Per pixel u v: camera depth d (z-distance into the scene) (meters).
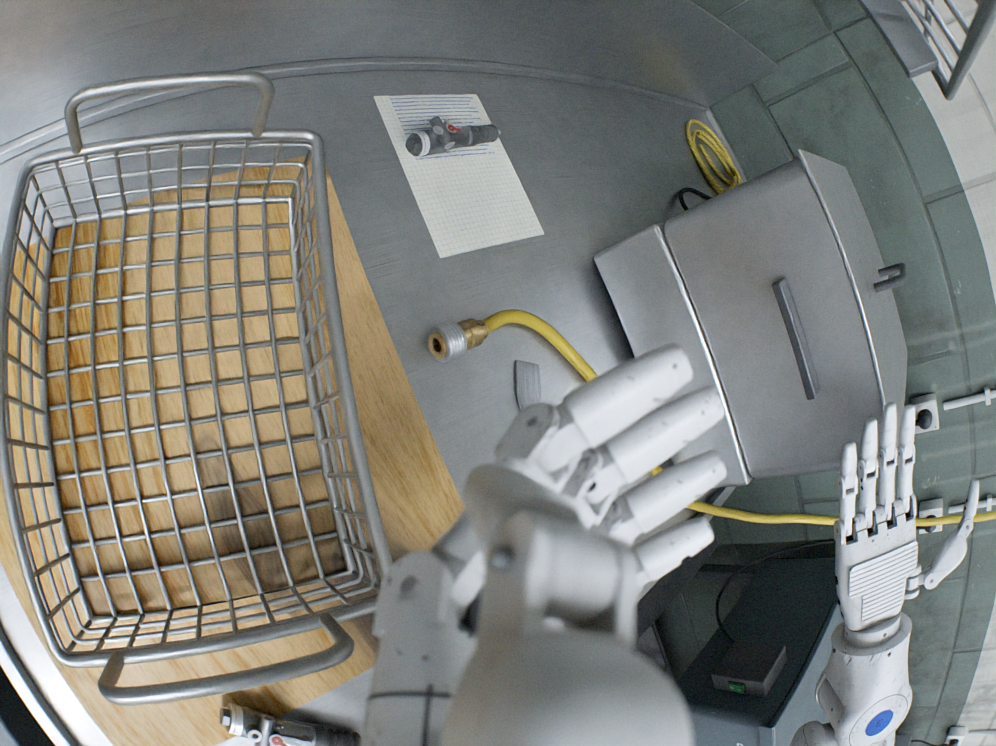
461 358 0.380
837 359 0.312
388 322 0.351
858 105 0.584
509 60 0.470
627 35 0.474
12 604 0.139
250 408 0.273
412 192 0.384
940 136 0.468
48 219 0.200
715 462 0.122
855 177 0.659
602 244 0.510
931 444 0.674
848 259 0.280
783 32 0.549
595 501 0.120
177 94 0.265
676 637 1.493
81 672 0.157
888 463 0.258
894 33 0.105
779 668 0.631
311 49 0.318
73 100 0.119
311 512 0.288
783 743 0.534
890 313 0.405
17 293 0.181
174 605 0.218
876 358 0.282
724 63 0.612
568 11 0.395
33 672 0.131
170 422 0.246
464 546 0.091
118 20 0.155
